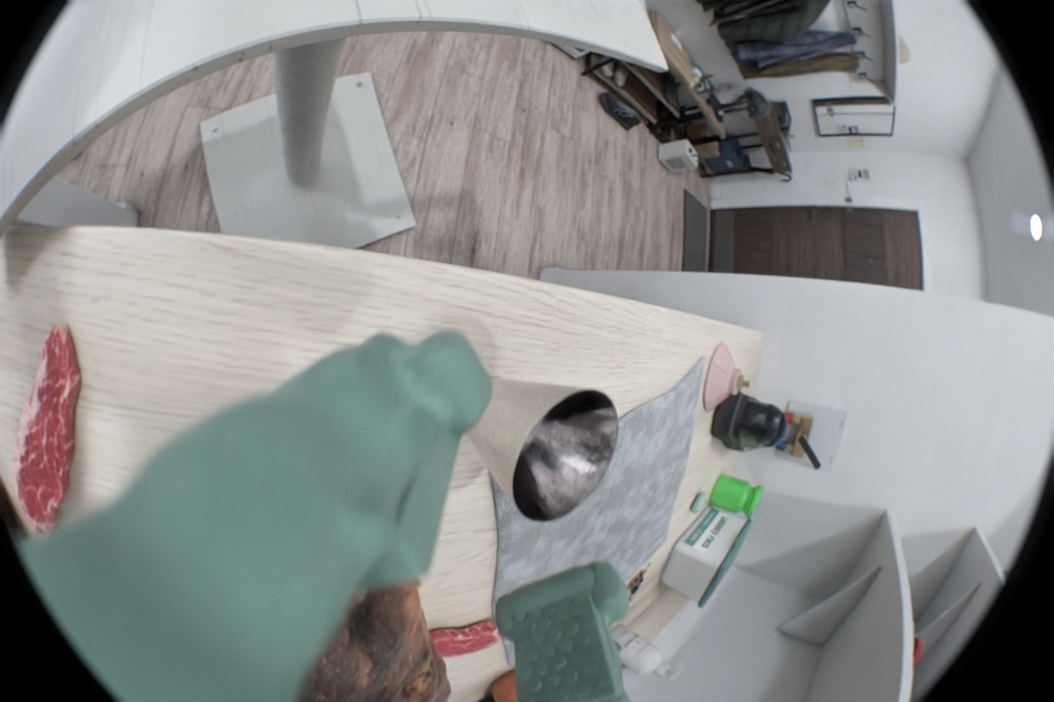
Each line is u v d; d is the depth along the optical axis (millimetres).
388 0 83
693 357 329
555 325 189
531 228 1306
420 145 974
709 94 1454
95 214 226
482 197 1150
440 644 148
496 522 180
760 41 886
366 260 121
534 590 63
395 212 951
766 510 557
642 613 462
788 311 590
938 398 233
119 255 52
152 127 382
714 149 1917
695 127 1896
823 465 461
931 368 261
